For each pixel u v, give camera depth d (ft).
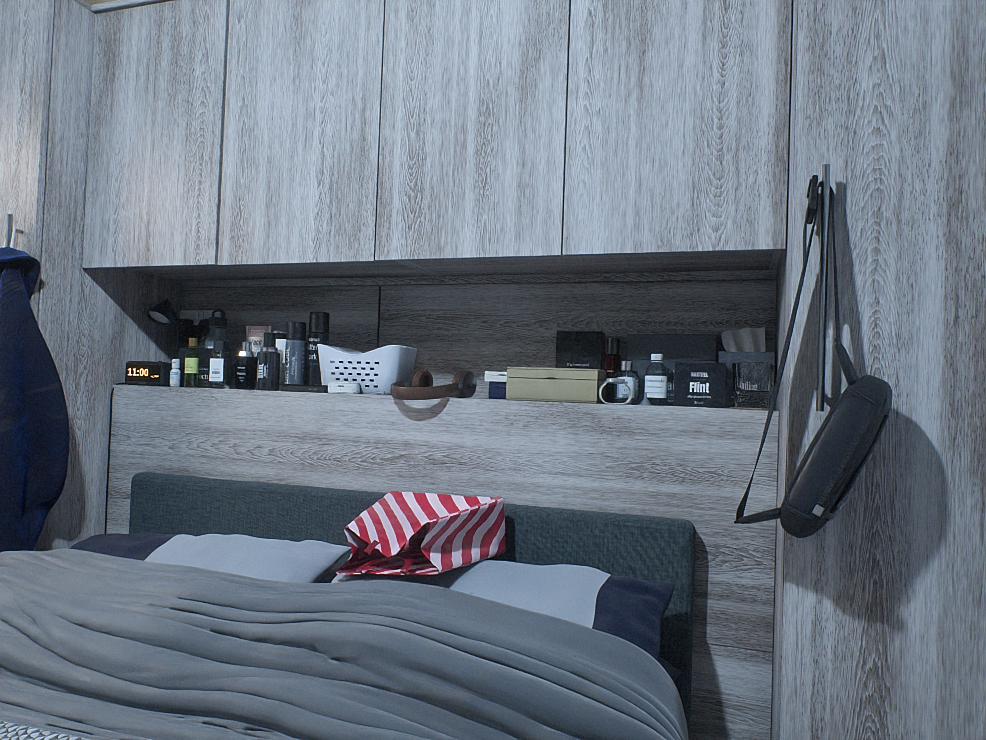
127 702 3.741
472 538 4.621
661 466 4.884
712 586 4.751
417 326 6.352
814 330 3.881
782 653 3.888
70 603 4.262
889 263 3.777
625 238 4.647
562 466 5.101
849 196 3.850
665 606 4.231
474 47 5.031
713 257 5.053
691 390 5.049
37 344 5.585
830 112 3.895
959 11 3.717
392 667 3.526
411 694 3.480
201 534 5.807
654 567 4.667
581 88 4.776
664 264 5.384
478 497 4.919
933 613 3.656
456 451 5.361
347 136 5.330
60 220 5.912
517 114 4.912
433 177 5.095
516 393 5.284
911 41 3.782
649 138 4.621
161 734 3.470
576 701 3.274
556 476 5.112
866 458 3.529
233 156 5.650
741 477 4.718
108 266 6.014
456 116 5.056
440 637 3.617
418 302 6.357
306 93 5.457
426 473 5.431
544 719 3.261
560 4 4.843
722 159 4.472
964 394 3.647
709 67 4.518
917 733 3.659
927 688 3.652
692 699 4.769
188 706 3.652
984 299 3.635
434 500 5.007
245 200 5.599
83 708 3.650
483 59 5.006
